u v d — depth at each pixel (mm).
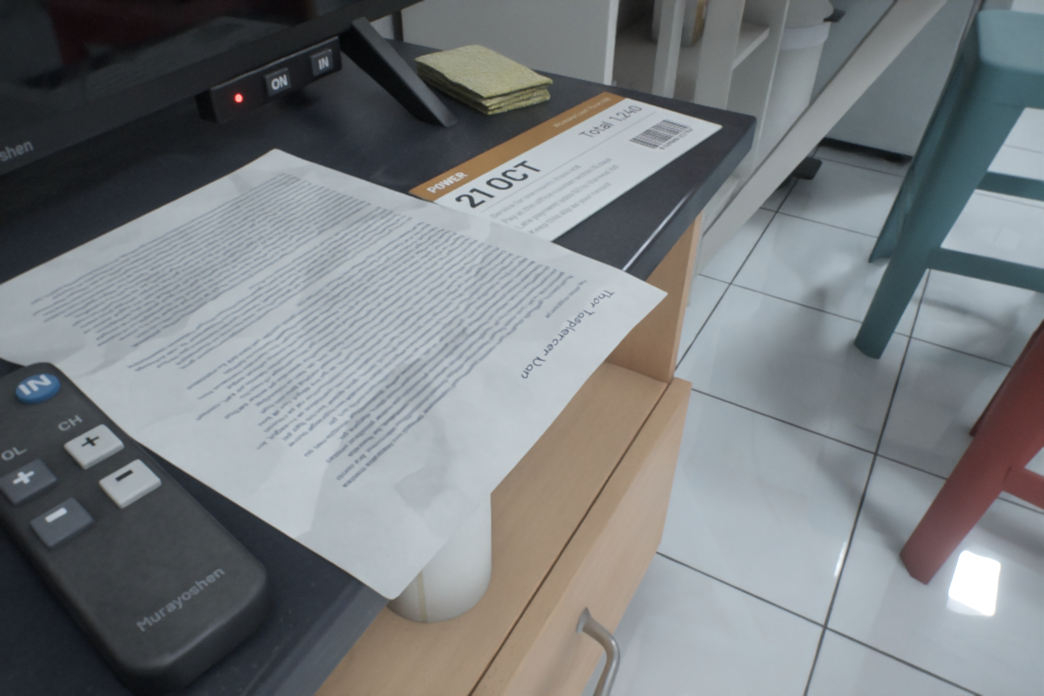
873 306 1210
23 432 290
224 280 398
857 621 872
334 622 254
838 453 1072
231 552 250
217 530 257
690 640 851
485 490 295
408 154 516
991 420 799
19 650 241
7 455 281
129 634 227
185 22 429
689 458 1060
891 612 882
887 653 843
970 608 887
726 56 920
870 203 1629
